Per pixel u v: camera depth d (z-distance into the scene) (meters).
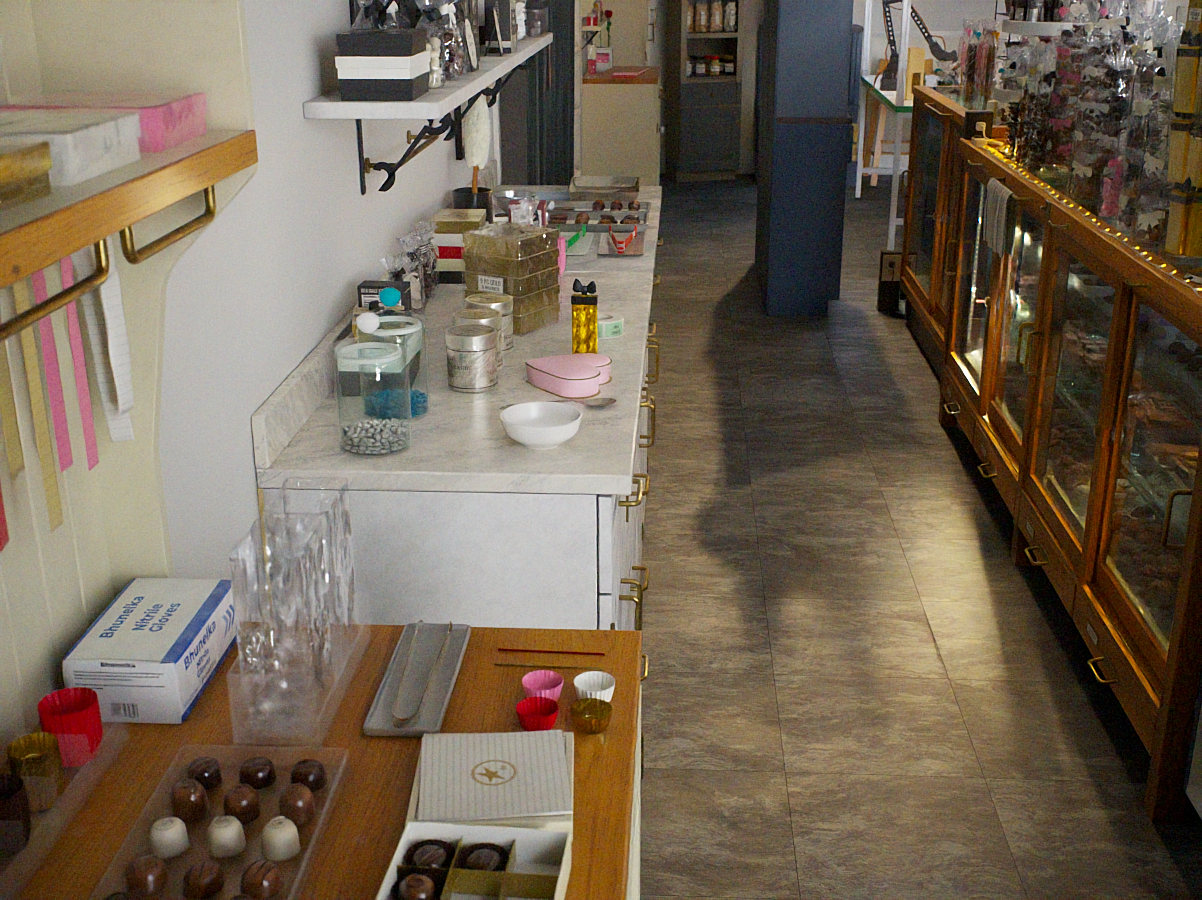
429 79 2.322
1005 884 2.489
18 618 1.234
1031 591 3.622
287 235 2.106
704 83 9.740
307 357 2.208
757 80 10.118
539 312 2.662
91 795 1.169
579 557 1.977
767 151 6.451
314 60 2.242
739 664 3.256
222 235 1.808
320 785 1.168
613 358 2.483
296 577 2.014
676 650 3.322
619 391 2.298
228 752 1.231
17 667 1.235
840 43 5.906
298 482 1.961
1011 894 2.463
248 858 1.087
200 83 1.258
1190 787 2.570
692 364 5.609
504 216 3.740
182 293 1.667
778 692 3.133
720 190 9.646
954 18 9.900
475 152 3.448
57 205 0.895
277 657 1.396
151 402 1.369
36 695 1.271
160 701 1.266
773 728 2.989
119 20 1.242
